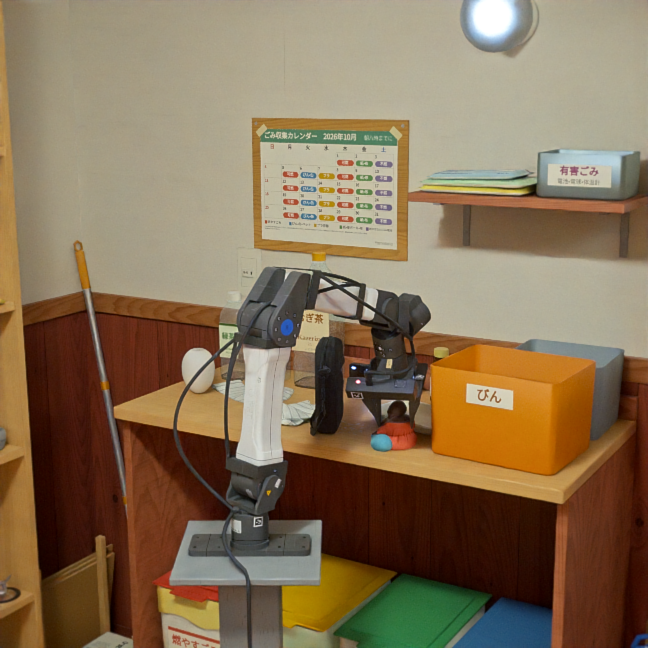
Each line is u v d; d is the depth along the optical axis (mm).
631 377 2230
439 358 2455
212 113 2653
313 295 1788
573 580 1973
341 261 2547
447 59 2322
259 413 1784
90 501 3075
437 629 2249
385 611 2326
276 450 1810
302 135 2528
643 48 2115
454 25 2300
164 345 2856
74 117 2875
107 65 2789
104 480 3059
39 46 2743
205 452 2639
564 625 1954
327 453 2097
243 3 2551
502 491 1923
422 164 2397
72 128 2873
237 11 2563
